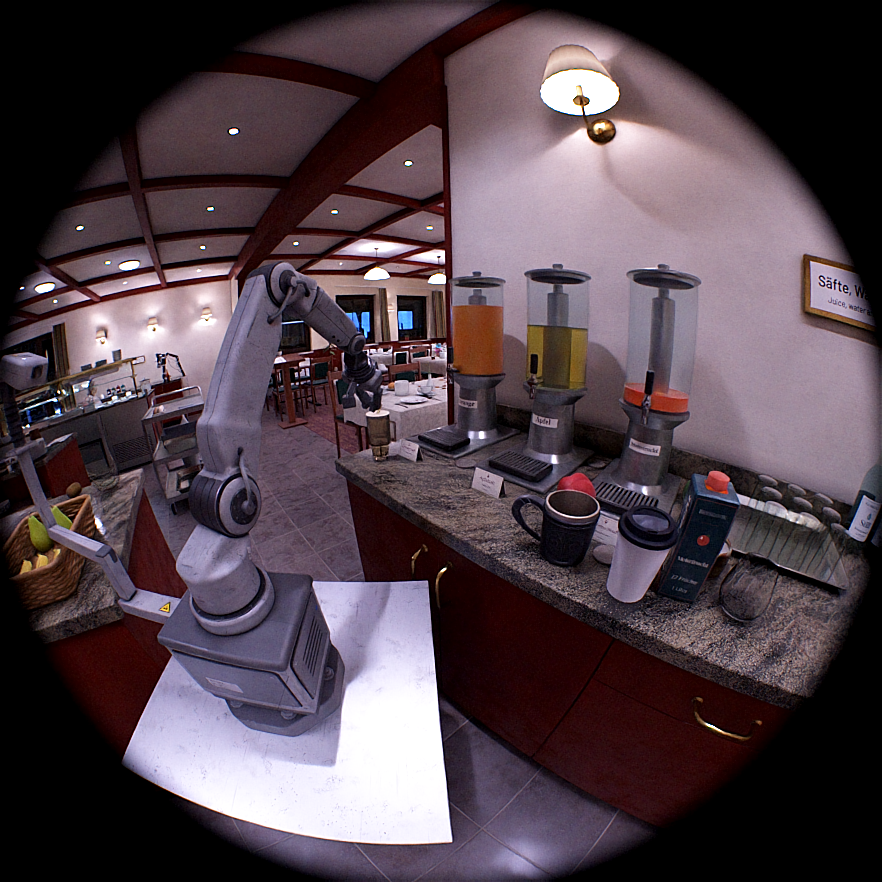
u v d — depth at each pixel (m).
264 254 3.503
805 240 0.319
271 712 0.322
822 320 0.358
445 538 0.617
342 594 0.640
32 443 0.241
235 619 0.292
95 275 2.424
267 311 0.354
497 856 0.379
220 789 0.198
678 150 0.467
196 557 0.283
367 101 1.130
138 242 2.123
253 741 0.294
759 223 0.403
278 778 0.246
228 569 0.293
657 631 0.330
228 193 2.022
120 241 1.945
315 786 0.248
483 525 0.619
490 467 0.842
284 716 0.320
